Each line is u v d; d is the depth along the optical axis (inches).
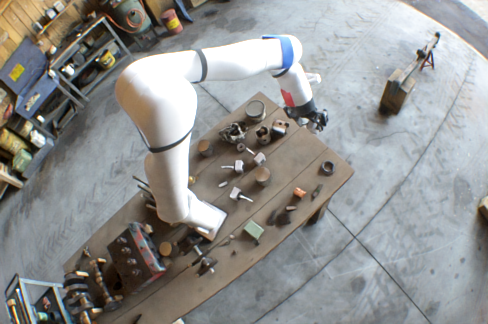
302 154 37.38
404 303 45.44
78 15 93.30
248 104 41.14
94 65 114.13
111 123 101.16
